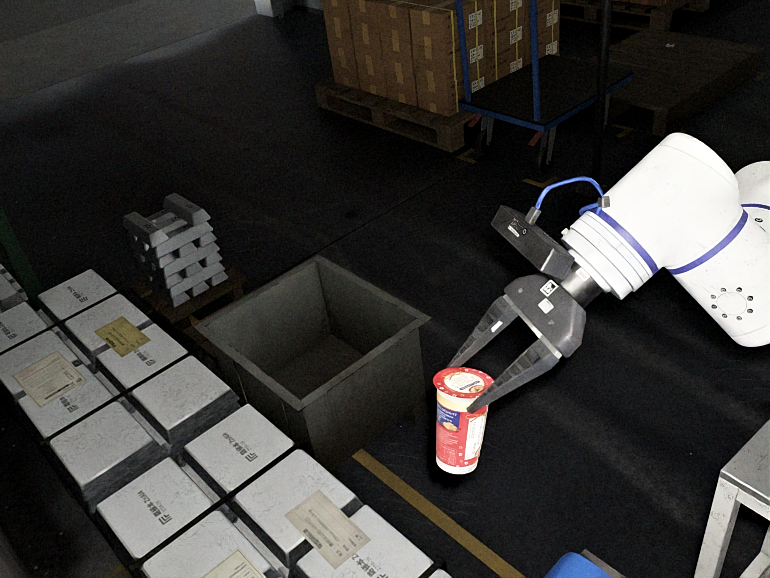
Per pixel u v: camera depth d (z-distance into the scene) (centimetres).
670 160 74.4
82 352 225.8
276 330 229.1
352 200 337.6
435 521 192.7
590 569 89.1
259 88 470.7
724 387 218.8
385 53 379.0
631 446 205.1
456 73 358.4
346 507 163.9
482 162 352.8
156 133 430.0
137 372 208.7
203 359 257.7
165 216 272.3
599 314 252.4
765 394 214.7
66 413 198.3
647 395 219.8
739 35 447.5
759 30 450.3
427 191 336.2
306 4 595.6
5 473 224.7
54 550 199.5
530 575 177.3
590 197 313.6
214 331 212.0
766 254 74.4
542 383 228.9
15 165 416.2
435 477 204.4
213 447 181.9
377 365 196.3
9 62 585.1
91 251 327.8
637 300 256.0
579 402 220.7
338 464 201.3
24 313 239.6
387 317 212.9
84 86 515.0
